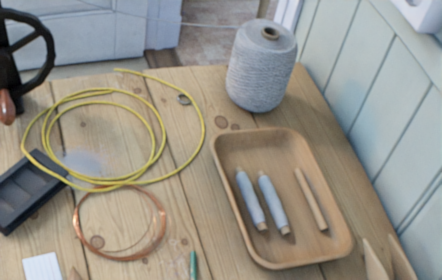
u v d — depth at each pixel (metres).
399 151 0.646
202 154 0.733
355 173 0.722
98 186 0.702
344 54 0.723
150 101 0.783
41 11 1.678
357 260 0.652
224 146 0.727
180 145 0.741
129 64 1.905
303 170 0.712
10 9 0.631
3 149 0.738
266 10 1.970
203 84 0.803
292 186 0.701
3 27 0.666
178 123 0.761
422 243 0.631
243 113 0.774
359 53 0.684
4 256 0.656
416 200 0.629
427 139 0.581
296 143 0.725
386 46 0.617
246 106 0.758
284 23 0.862
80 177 0.708
